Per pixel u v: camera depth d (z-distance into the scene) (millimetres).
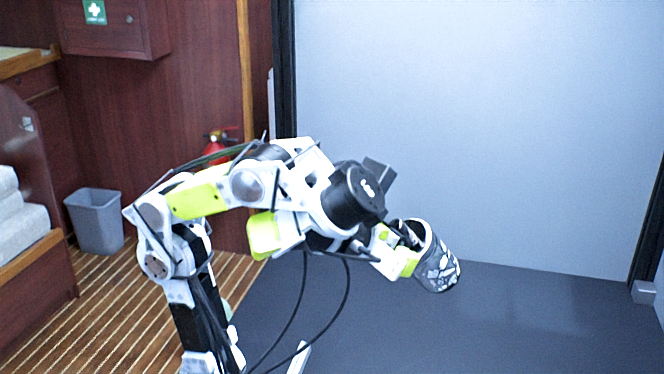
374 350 1099
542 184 1249
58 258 2246
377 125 1285
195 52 2316
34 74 2385
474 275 1320
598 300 1240
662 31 1064
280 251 631
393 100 1251
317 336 777
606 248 1277
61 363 2065
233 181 618
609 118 1155
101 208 2547
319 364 1065
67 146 2634
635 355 1091
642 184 1196
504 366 1063
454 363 1069
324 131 1324
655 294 1209
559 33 1110
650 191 1198
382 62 1220
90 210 2567
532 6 1101
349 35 1213
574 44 1111
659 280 1207
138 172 2654
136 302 2380
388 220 1384
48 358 2087
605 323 1173
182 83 2392
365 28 1198
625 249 1267
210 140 2478
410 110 1251
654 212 1175
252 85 2371
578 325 1167
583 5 1078
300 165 622
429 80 1212
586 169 1211
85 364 2061
